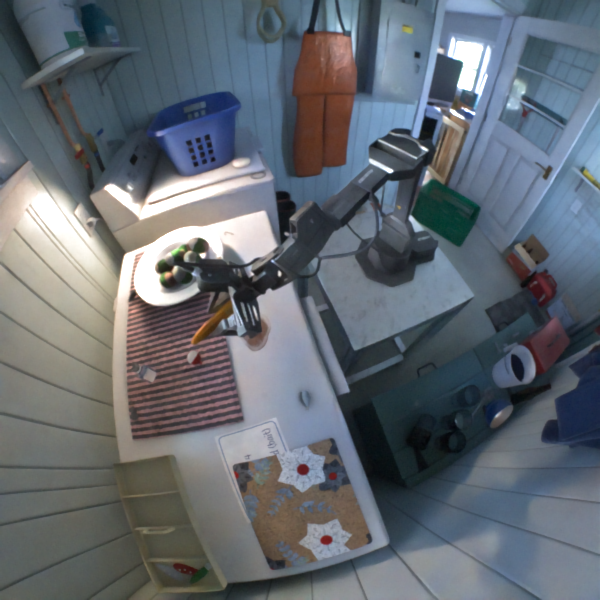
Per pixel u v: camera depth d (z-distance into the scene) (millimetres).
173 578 207
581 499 132
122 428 424
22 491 144
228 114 645
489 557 159
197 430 437
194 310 589
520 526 180
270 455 419
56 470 239
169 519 284
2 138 189
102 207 631
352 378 1187
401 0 587
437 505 432
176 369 507
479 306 1545
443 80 1918
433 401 812
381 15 632
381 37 750
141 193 783
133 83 702
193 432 437
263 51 810
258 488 378
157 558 226
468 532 252
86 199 594
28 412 237
